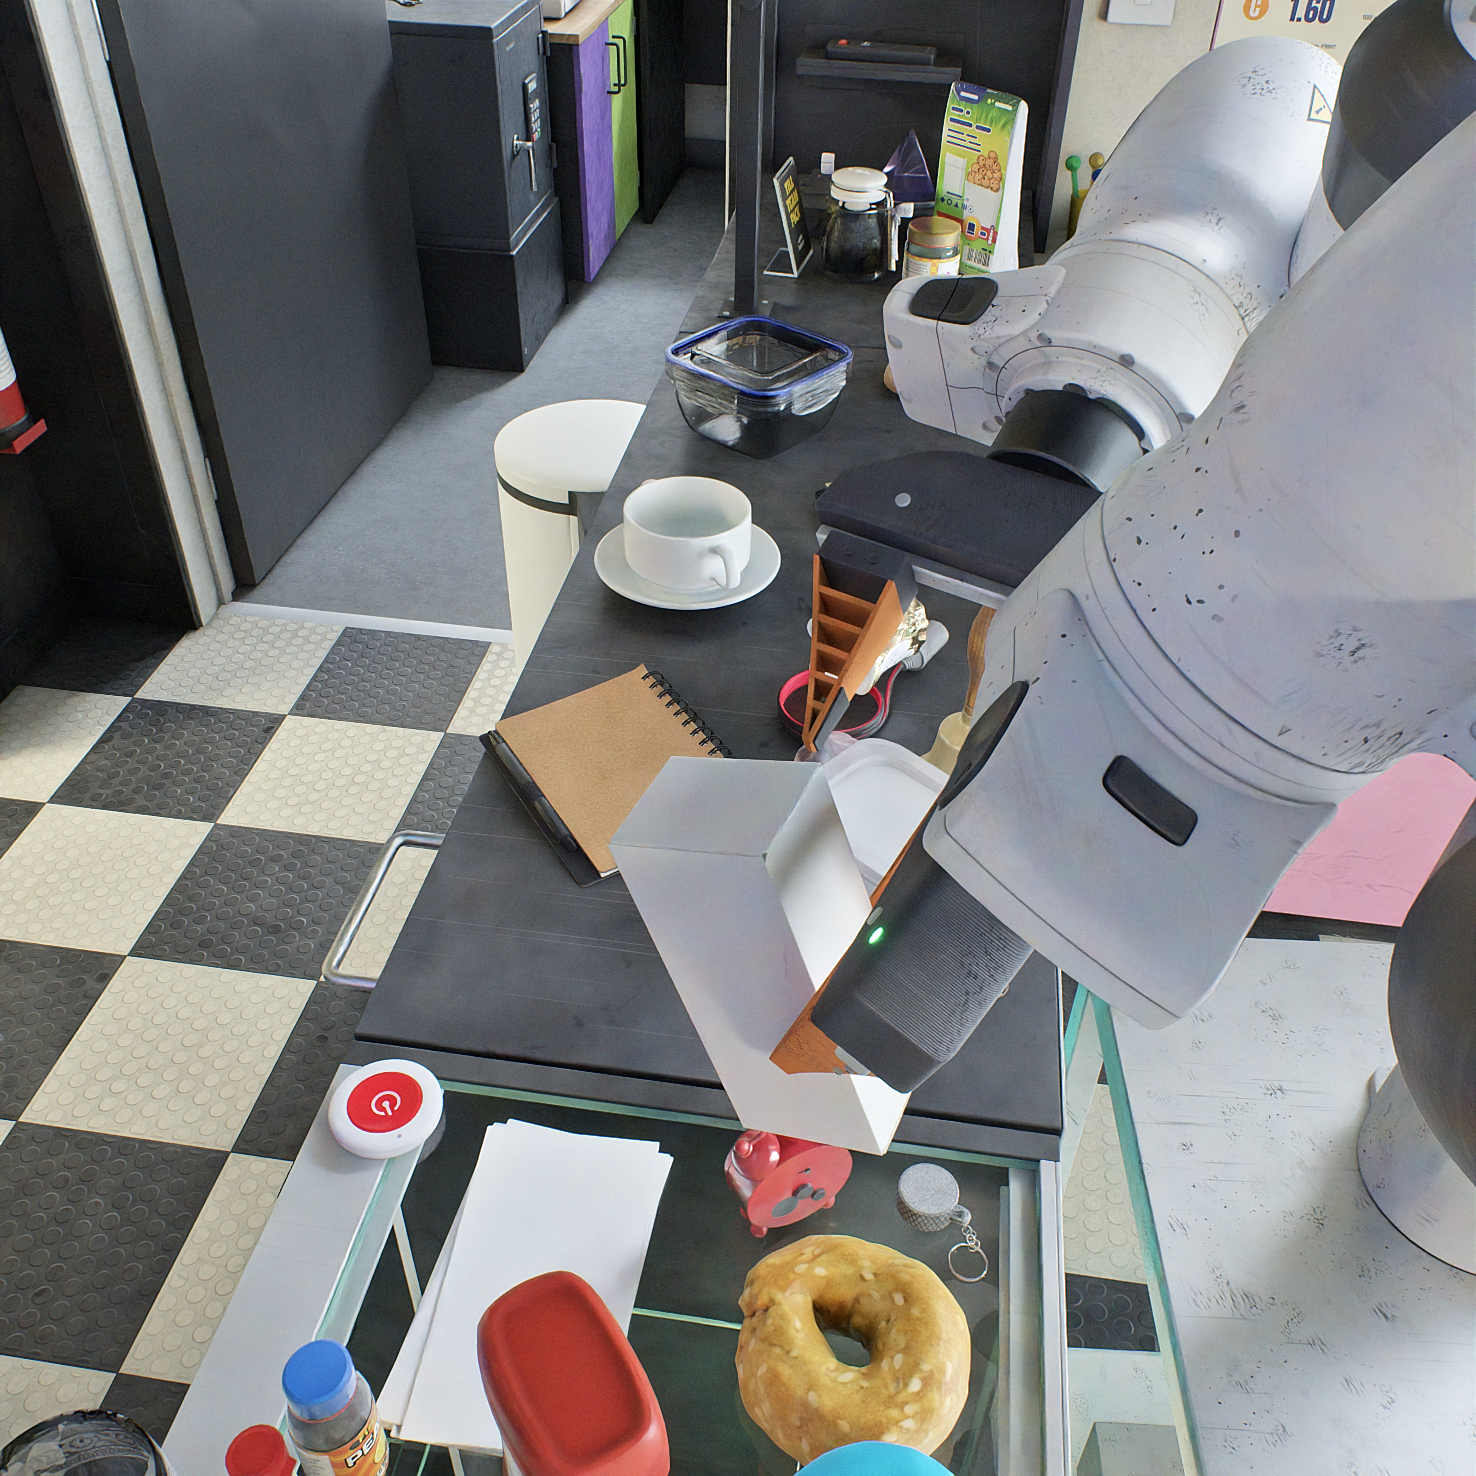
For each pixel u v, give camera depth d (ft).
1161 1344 2.877
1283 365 0.851
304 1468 1.907
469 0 11.178
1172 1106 3.197
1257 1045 3.341
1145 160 1.708
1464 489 0.779
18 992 6.659
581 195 12.778
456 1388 2.079
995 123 5.319
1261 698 0.908
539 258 12.287
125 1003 6.622
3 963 6.798
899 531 1.645
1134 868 0.905
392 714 8.399
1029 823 0.896
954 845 0.906
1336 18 5.966
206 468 8.869
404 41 10.657
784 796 1.337
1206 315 1.618
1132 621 0.944
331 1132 2.438
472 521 10.200
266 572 9.529
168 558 8.699
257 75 8.587
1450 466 0.778
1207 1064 3.293
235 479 8.960
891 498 1.664
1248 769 0.945
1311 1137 3.140
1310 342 0.834
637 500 3.819
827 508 1.689
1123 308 1.601
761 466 4.398
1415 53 1.382
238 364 8.811
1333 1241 2.938
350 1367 1.823
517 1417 1.531
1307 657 0.888
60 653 8.803
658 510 3.900
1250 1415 2.647
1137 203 1.689
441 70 10.750
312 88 9.281
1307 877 6.635
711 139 16.662
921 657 3.507
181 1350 5.316
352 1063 2.558
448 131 11.031
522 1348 1.592
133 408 8.055
